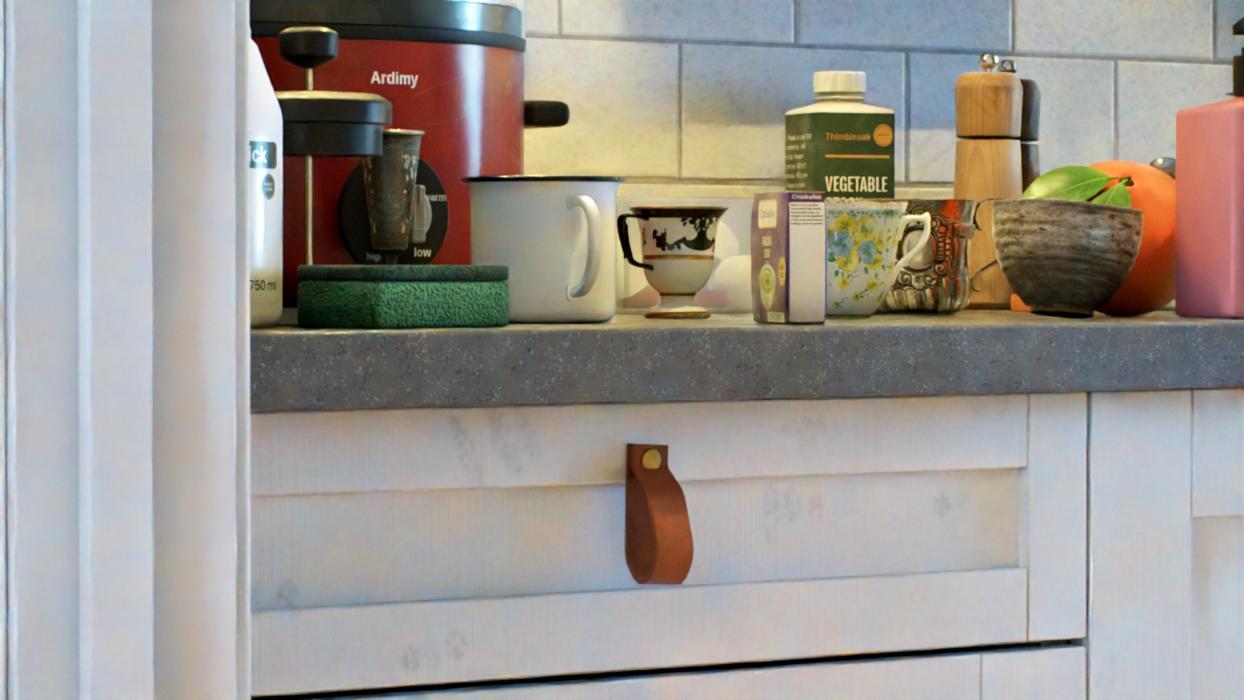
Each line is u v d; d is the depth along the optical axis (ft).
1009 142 8.437
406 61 6.774
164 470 5.008
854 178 8.414
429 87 6.810
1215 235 7.178
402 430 6.066
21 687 4.902
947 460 6.675
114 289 4.920
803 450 6.502
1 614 4.906
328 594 6.031
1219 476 7.028
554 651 6.233
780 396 6.318
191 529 5.032
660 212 7.075
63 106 4.917
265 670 5.939
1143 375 6.752
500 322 6.221
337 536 6.038
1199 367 6.825
